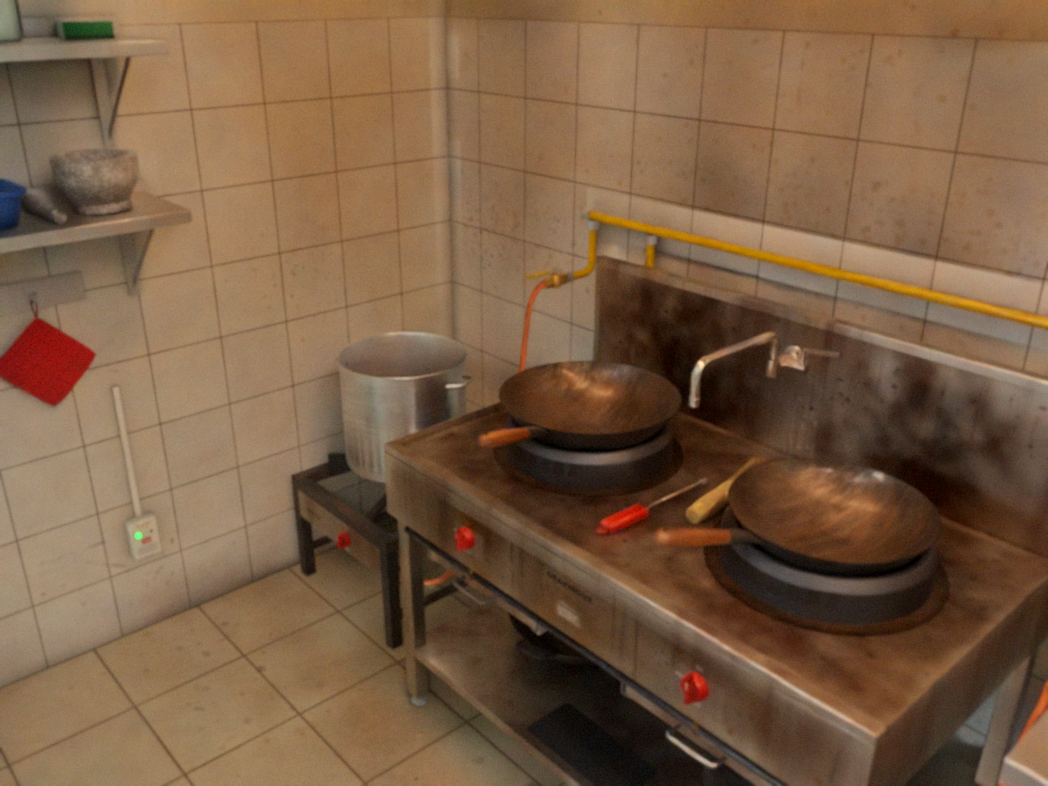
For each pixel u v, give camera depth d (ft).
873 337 6.170
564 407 7.263
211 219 8.083
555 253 8.728
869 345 6.207
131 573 8.591
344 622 8.924
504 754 7.404
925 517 5.494
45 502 7.867
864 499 5.873
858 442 6.464
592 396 7.343
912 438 6.151
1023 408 5.561
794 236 6.780
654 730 6.800
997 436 5.723
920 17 5.723
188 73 7.587
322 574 9.645
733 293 6.956
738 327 6.974
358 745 7.485
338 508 8.639
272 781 7.149
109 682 8.157
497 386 9.949
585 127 8.030
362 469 8.613
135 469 8.311
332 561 9.862
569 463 6.400
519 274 9.196
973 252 5.855
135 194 7.486
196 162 7.848
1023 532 5.758
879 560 5.442
